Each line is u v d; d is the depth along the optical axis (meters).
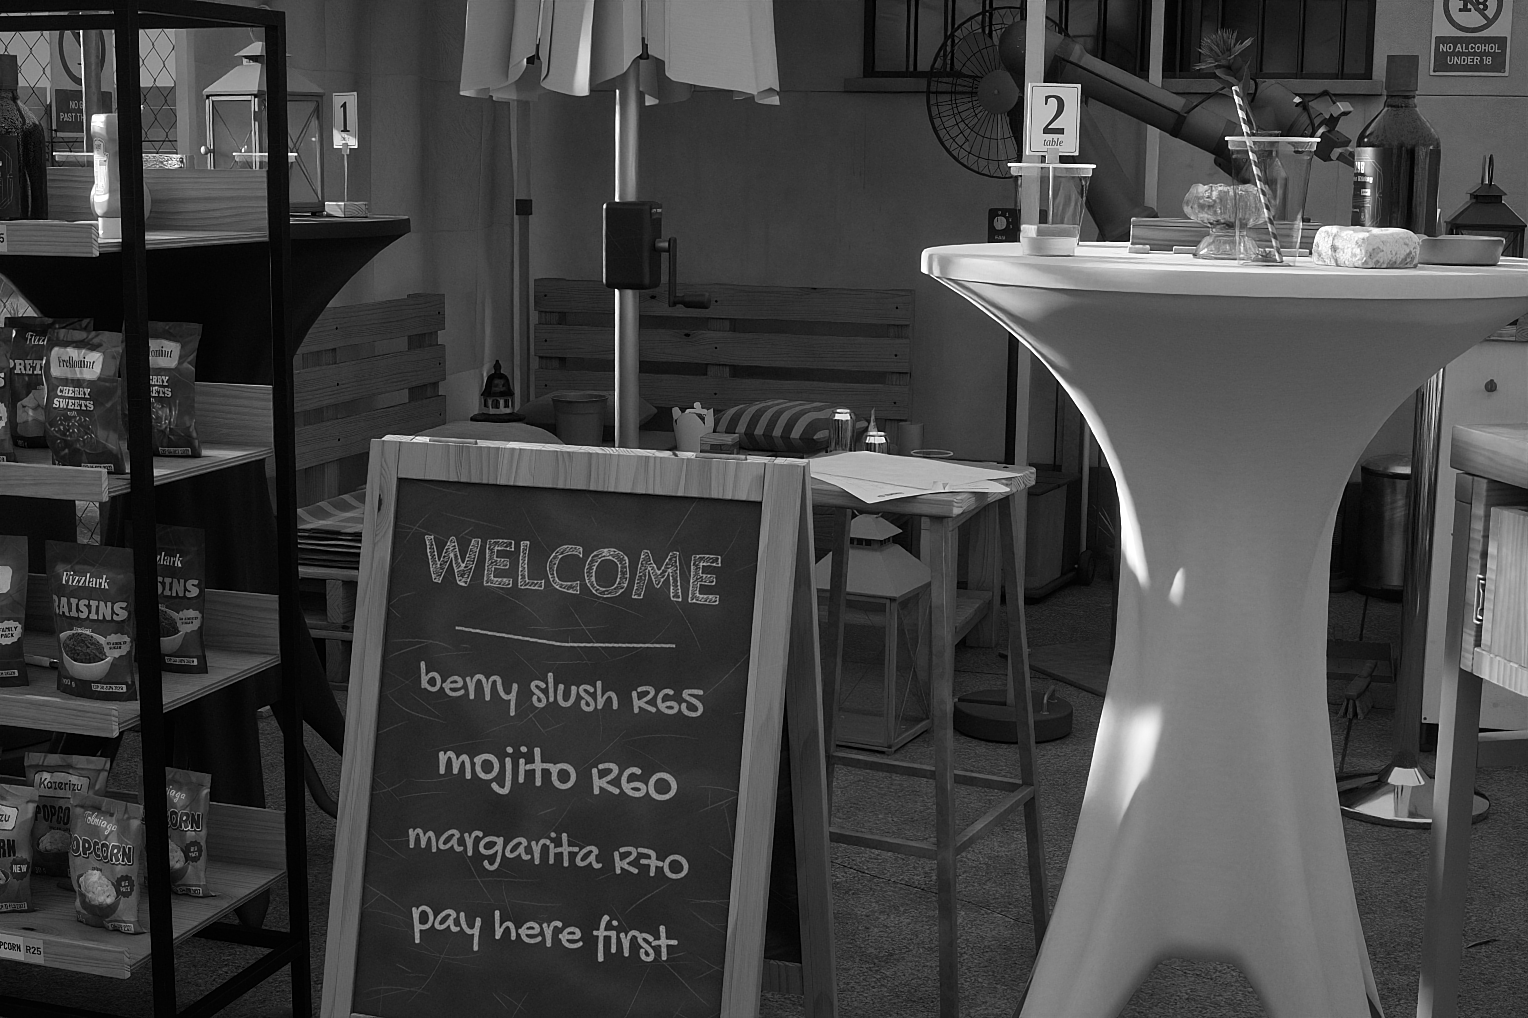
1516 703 4.087
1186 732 2.262
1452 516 4.069
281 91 2.612
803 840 2.529
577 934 2.359
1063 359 2.155
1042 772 4.026
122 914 2.542
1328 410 2.118
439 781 2.424
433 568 2.445
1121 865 2.275
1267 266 2.051
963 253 2.234
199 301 3.000
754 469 2.325
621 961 2.341
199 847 2.668
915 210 6.197
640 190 6.459
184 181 2.668
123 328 2.618
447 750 2.423
